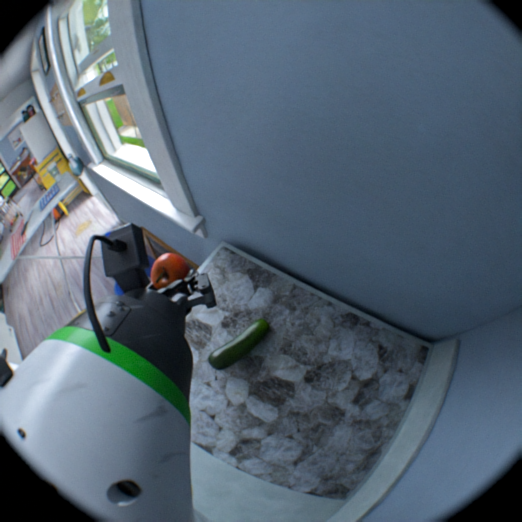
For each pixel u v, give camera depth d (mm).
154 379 71
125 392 51
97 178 1123
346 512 117
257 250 533
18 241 590
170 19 131
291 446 274
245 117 239
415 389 318
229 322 431
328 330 420
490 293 198
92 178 1246
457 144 124
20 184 2589
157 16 125
